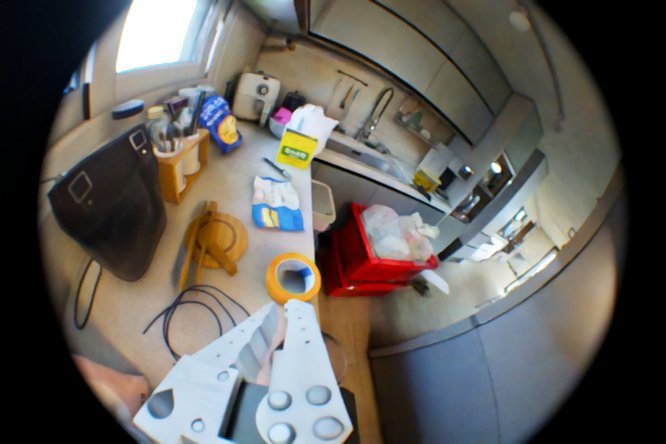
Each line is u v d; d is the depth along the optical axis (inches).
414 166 71.21
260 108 30.87
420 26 23.18
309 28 23.16
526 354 9.76
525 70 17.22
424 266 41.53
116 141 4.32
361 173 43.30
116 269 5.06
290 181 23.48
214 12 9.27
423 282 71.96
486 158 46.13
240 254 13.67
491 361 14.51
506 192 65.20
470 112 40.87
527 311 12.93
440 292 75.62
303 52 36.62
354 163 41.11
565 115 13.76
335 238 52.32
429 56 29.45
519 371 9.16
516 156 41.81
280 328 11.34
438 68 31.73
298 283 14.80
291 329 2.72
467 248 89.64
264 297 12.53
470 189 52.11
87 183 2.56
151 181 8.41
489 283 112.78
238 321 10.24
